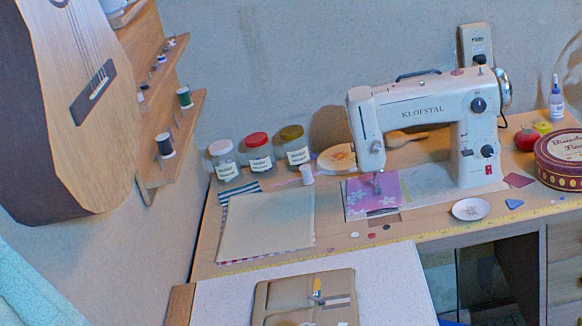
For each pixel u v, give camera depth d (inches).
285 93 62.26
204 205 62.15
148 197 44.01
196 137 63.17
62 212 26.03
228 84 60.79
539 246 53.61
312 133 65.03
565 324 59.32
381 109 51.24
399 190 56.75
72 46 27.49
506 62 64.18
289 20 58.47
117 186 30.75
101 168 29.02
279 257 50.67
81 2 28.10
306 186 59.63
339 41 60.36
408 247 46.88
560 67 65.33
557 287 56.51
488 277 78.82
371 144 52.19
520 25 62.26
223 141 61.60
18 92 23.61
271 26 58.48
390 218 53.52
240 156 65.12
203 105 61.49
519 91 66.13
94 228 34.93
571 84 66.57
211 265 50.98
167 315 43.64
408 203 54.84
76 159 26.25
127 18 38.34
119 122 32.60
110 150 30.62
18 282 18.83
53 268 28.81
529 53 64.00
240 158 65.24
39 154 23.86
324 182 60.12
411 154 62.39
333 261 46.68
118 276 37.06
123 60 34.74
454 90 51.19
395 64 62.51
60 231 30.43
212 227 56.06
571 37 63.69
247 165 65.79
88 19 29.95
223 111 62.18
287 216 55.57
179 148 47.58
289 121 63.92
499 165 55.43
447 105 51.66
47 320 19.68
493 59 63.76
